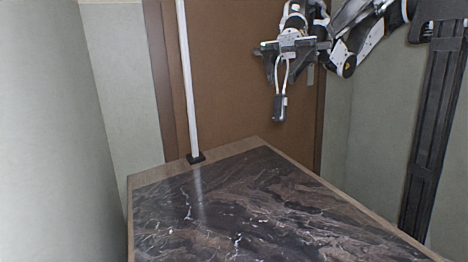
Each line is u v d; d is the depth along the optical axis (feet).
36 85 0.941
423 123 2.011
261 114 3.843
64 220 0.988
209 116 3.376
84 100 1.842
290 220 1.578
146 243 1.505
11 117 0.708
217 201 1.833
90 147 1.760
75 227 1.111
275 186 1.947
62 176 1.056
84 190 1.383
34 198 0.762
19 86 0.794
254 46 3.487
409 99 3.967
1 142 0.634
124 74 2.730
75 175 1.256
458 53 1.706
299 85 4.120
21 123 0.763
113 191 2.545
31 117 0.845
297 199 1.770
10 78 0.743
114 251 1.994
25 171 0.735
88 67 2.320
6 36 0.764
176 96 3.069
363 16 1.171
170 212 1.763
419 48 3.714
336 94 4.717
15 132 0.716
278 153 2.508
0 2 0.764
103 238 1.662
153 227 1.632
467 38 1.585
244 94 3.590
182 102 3.128
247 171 2.205
